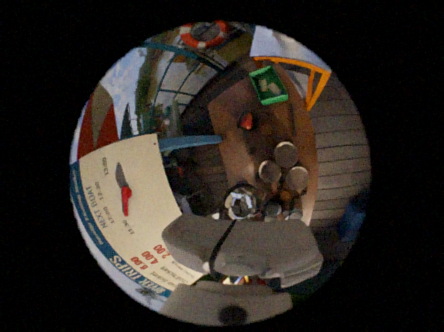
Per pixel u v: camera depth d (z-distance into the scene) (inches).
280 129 10.98
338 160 14.87
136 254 4.56
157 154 9.33
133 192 6.72
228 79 37.51
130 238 4.92
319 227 24.78
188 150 94.62
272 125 11.63
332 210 18.59
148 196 8.11
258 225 3.78
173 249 2.26
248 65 24.75
